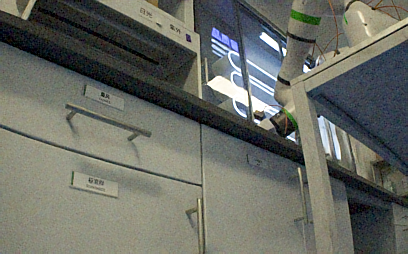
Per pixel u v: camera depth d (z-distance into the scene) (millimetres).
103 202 531
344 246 1095
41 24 1134
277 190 906
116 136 601
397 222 1780
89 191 520
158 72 1465
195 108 733
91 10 1110
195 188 693
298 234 904
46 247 427
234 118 806
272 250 795
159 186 629
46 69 538
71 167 512
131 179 590
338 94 786
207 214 689
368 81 736
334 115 813
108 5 1028
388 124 947
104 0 1023
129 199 570
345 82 740
